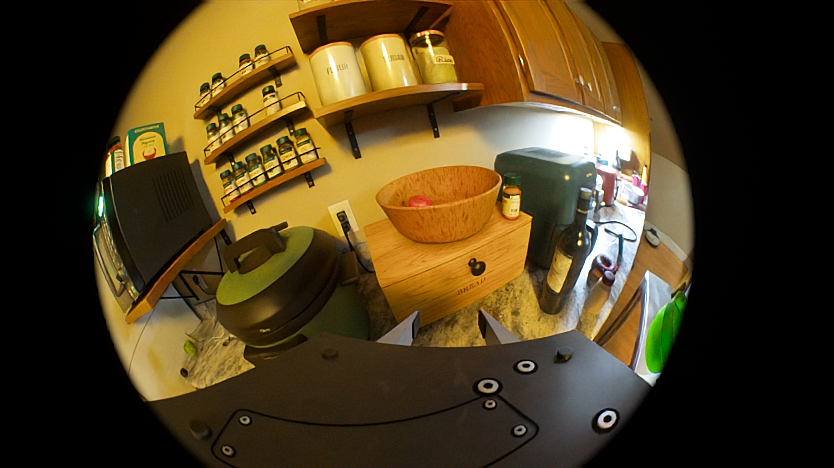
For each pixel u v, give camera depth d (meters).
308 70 0.365
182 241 0.259
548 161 0.322
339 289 0.323
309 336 0.255
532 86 0.237
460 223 0.301
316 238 0.329
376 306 0.513
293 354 0.051
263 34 0.234
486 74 0.313
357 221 0.621
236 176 0.398
